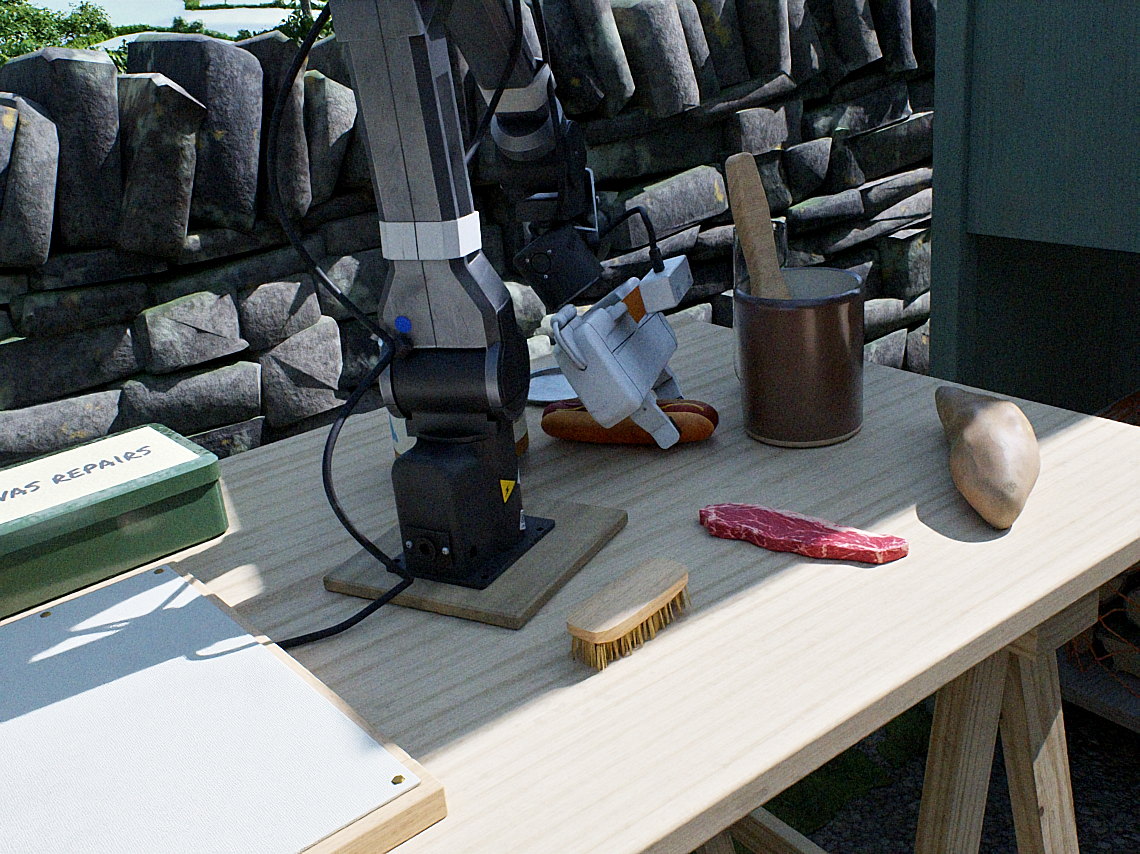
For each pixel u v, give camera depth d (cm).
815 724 59.6
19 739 61.9
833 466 88.4
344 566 78.5
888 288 242.9
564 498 87.7
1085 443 88.1
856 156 232.5
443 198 68.1
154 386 155.4
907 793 168.8
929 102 245.7
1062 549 73.7
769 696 62.1
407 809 54.0
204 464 85.1
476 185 180.7
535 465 94.1
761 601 71.1
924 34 234.1
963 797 80.7
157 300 157.4
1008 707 84.5
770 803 168.9
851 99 227.7
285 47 158.6
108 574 82.4
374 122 66.9
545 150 86.8
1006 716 85.2
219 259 163.4
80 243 149.7
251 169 158.3
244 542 86.0
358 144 166.6
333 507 68.3
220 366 161.4
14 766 59.7
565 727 61.3
